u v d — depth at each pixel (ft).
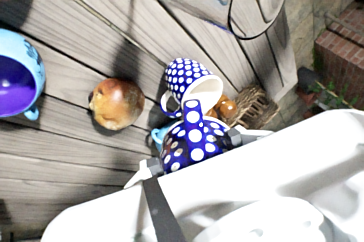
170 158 0.568
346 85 6.764
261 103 2.304
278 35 1.662
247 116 2.427
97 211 0.339
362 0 6.282
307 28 6.134
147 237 0.267
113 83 1.092
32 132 1.109
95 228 0.300
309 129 0.362
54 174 1.446
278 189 0.271
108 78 1.173
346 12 6.495
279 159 0.317
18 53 0.650
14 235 5.804
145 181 0.382
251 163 0.333
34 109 0.924
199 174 0.352
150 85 1.346
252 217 0.185
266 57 1.797
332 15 6.372
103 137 1.453
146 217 0.294
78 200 3.609
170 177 0.371
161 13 1.029
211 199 0.288
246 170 0.321
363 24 6.099
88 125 1.305
